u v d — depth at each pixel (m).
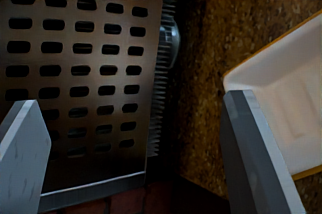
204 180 0.327
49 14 0.183
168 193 0.420
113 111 0.237
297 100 0.224
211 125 0.316
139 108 0.252
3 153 0.073
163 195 0.414
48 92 0.210
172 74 0.350
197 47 0.321
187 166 0.343
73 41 0.199
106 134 0.236
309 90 0.214
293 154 0.215
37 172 0.094
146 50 0.243
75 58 0.203
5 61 0.171
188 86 0.334
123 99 0.239
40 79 0.190
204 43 0.314
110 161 0.244
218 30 0.300
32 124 0.093
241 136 0.078
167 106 0.360
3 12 0.162
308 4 0.231
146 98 0.255
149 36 0.241
